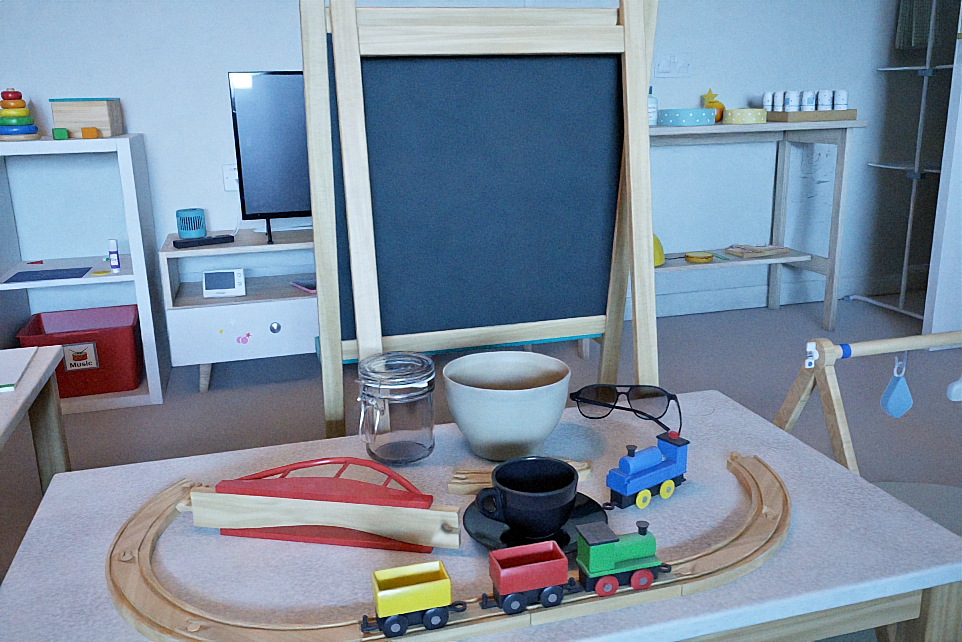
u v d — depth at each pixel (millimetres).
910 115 3412
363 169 1184
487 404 997
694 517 902
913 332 3025
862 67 3297
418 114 1282
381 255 1362
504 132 1332
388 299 1398
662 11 3018
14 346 2463
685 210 3238
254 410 2417
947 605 834
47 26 2506
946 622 839
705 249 3304
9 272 2449
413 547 844
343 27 1157
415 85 1262
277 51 2698
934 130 3462
